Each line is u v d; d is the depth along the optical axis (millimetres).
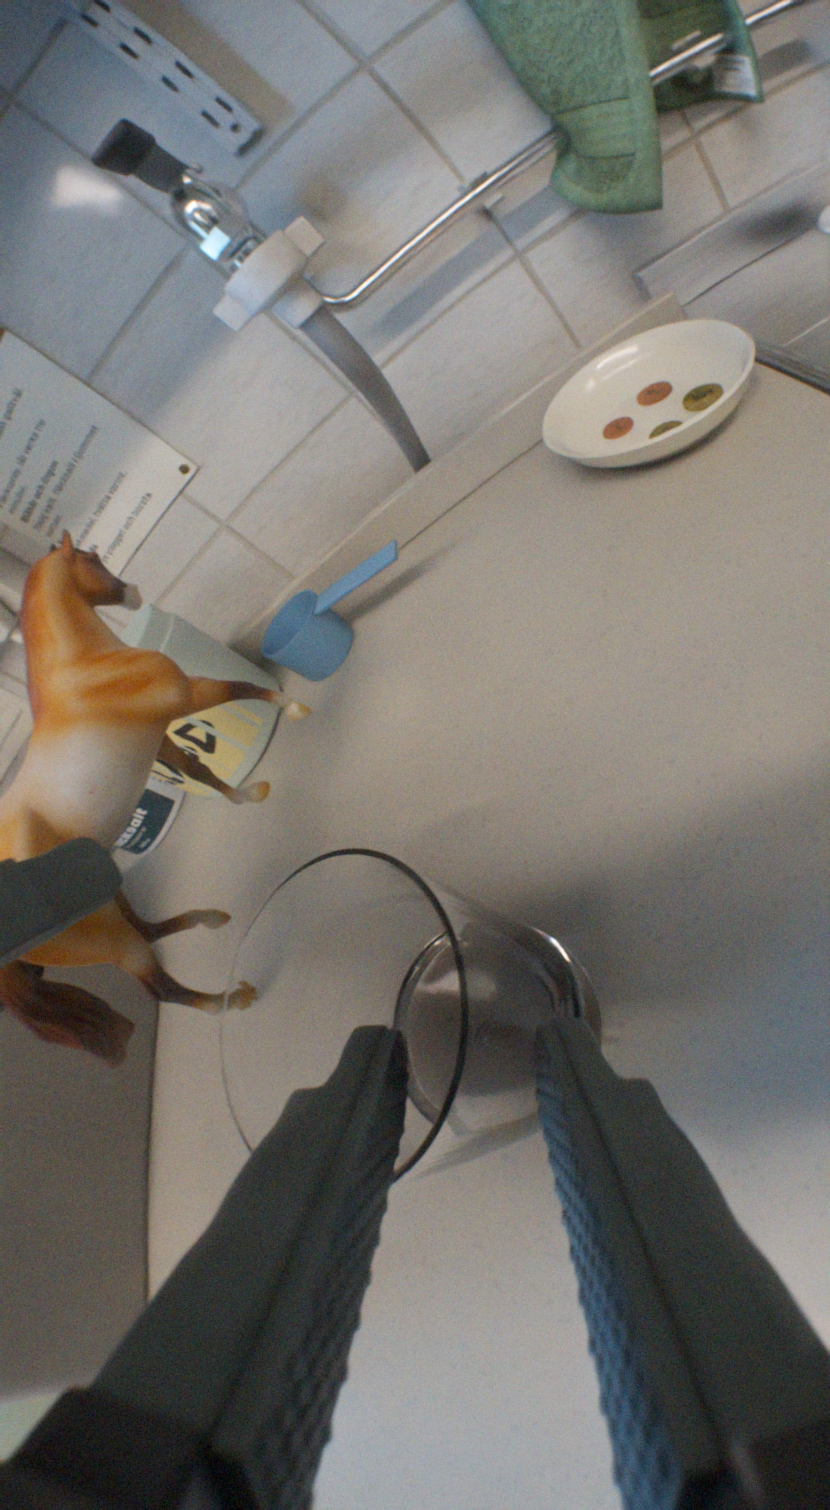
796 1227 83
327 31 148
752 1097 107
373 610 356
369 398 230
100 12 113
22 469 331
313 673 350
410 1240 146
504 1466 82
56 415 306
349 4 136
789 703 146
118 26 122
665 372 243
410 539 364
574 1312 103
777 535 170
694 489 208
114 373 295
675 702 177
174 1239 215
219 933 312
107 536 391
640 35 115
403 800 253
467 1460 88
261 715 366
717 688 167
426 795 244
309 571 379
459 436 364
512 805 208
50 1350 151
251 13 134
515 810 206
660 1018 135
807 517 163
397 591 345
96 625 197
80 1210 211
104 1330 176
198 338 287
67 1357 154
